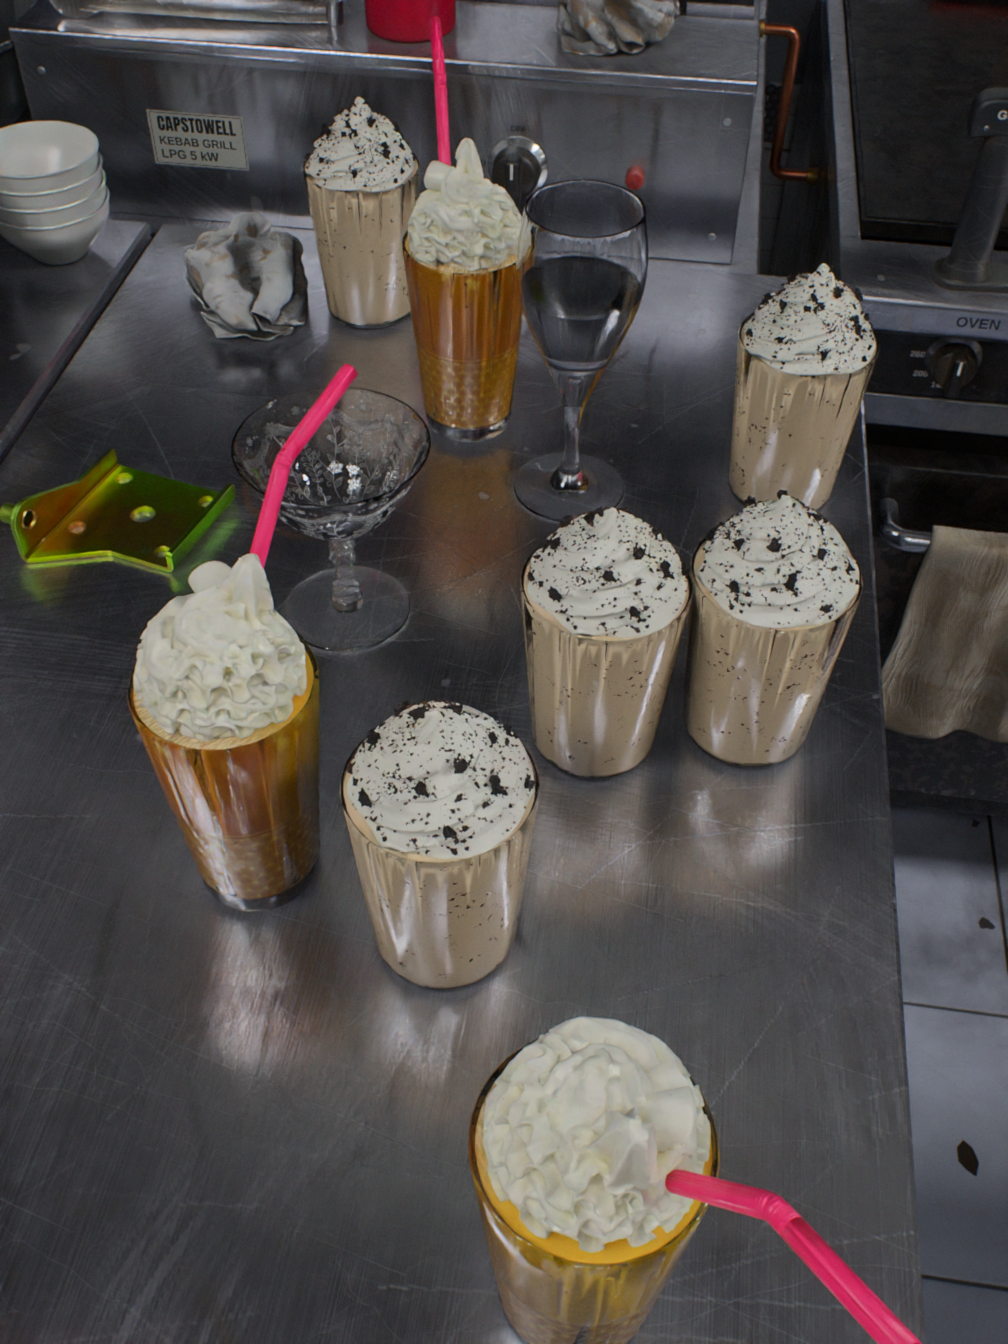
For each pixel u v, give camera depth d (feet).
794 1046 2.021
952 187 4.184
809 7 6.057
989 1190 4.906
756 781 2.379
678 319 3.441
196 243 3.510
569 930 2.159
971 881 5.855
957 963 5.567
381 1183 1.868
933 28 5.086
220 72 3.645
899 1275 1.789
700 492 2.948
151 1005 2.056
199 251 3.311
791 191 5.929
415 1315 1.747
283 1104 1.947
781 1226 1.125
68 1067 1.983
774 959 2.126
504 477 2.977
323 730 2.451
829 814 2.329
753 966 2.116
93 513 2.852
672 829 2.303
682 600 2.132
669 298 3.512
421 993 2.076
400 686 2.530
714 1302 1.763
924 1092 5.170
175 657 1.799
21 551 2.737
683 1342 1.728
